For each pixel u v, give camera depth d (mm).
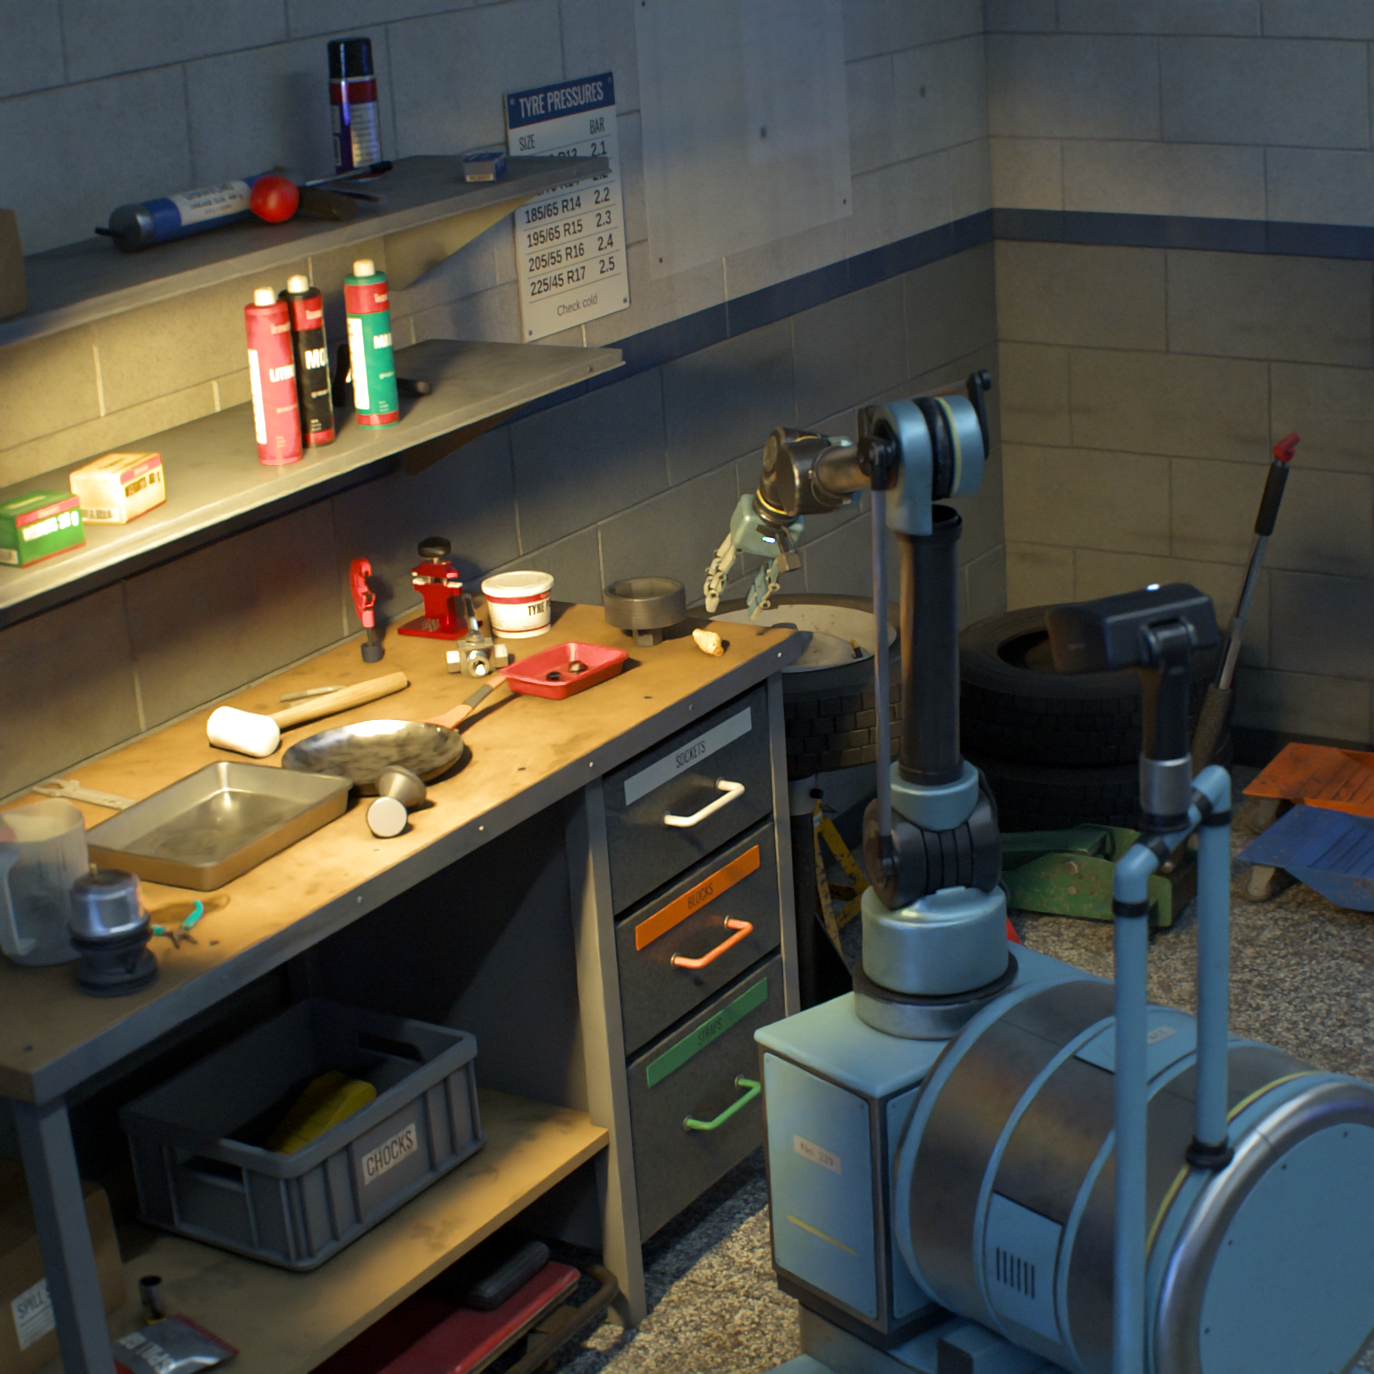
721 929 3848
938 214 5406
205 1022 3811
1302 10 5114
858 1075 3148
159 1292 3214
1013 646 5698
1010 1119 2992
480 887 3693
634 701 3632
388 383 3472
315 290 3360
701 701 3678
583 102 4305
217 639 3738
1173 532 5629
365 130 3679
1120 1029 2665
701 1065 3848
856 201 5114
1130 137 5395
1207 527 5584
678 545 4727
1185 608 2584
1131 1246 2741
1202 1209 2781
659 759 3653
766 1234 4003
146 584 3601
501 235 4178
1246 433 5470
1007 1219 2960
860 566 5300
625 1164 3701
